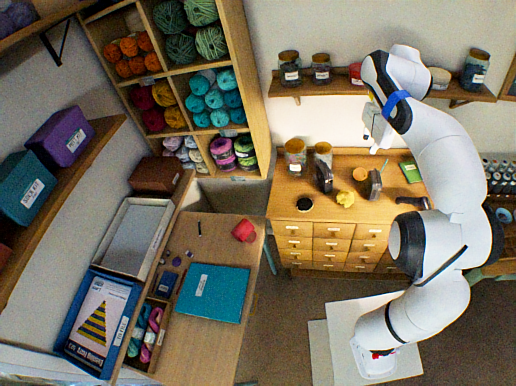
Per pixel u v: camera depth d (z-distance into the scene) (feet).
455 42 2.285
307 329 5.128
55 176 1.903
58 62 2.135
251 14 2.671
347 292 5.476
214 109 3.197
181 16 2.227
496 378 3.287
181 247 4.282
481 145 3.277
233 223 4.406
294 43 2.880
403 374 2.245
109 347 2.131
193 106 3.129
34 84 1.922
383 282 5.410
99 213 2.942
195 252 4.164
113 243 3.037
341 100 3.395
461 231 1.047
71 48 2.272
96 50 2.542
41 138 1.689
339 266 4.595
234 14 2.327
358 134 3.798
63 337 2.190
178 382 2.818
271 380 4.539
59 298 2.264
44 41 1.914
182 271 3.968
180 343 3.188
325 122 3.765
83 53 2.451
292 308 5.518
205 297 3.510
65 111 1.946
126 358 3.088
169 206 3.135
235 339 3.121
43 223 1.539
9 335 1.625
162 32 2.496
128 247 2.949
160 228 2.945
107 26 2.604
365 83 1.714
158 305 3.620
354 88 2.749
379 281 5.451
